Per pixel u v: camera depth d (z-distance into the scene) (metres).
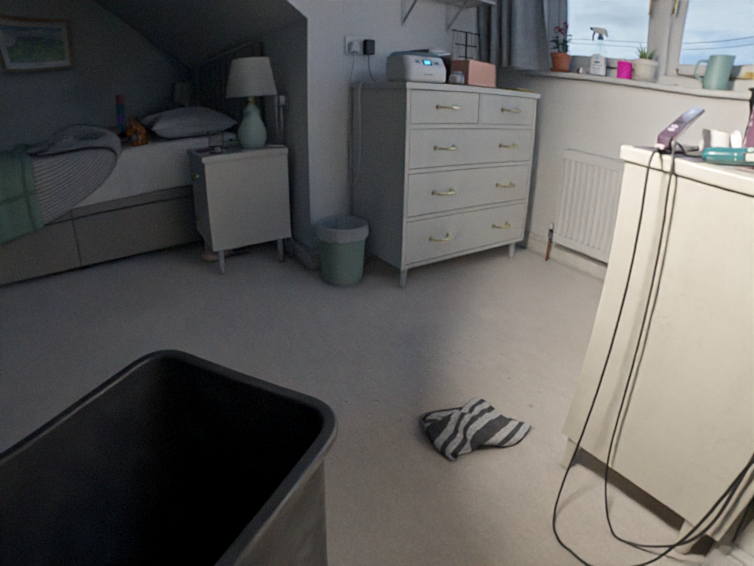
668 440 0.682
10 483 0.343
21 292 1.768
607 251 1.850
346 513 0.862
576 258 2.106
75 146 1.817
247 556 0.293
